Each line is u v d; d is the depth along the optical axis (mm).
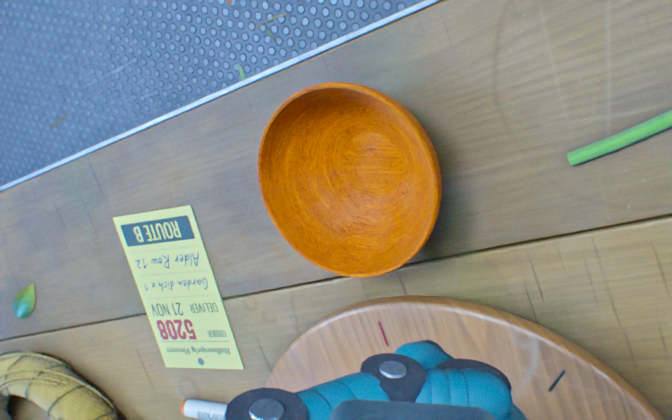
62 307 622
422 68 370
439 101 372
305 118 384
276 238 464
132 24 1637
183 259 516
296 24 1411
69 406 601
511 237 377
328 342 424
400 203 391
